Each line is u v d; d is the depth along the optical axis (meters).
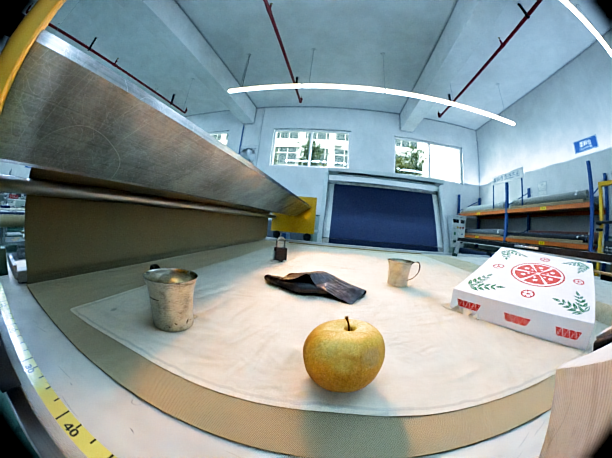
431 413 0.130
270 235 4.539
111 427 0.066
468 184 4.426
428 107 3.362
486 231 3.319
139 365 0.150
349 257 1.114
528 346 0.194
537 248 0.649
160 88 3.602
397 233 2.851
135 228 0.464
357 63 3.051
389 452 0.096
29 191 0.146
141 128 0.201
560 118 1.604
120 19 1.317
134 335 0.196
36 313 0.121
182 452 0.077
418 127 4.548
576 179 1.510
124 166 0.236
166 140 0.252
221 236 0.960
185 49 2.126
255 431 0.115
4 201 2.128
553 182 2.026
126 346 0.169
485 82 2.554
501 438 0.073
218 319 0.298
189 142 0.289
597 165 1.047
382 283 0.616
